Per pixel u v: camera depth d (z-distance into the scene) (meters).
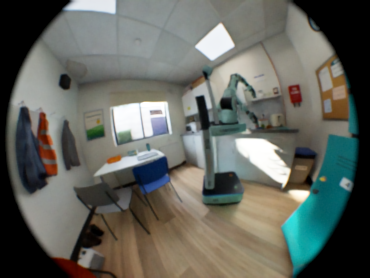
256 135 0.735
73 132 0.567
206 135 0.689
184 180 1.459
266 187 0.620
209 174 0.752
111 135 1.150
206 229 0.454
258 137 0.715
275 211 0.287
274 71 0.461
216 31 0.421
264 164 0.670
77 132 0.668
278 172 0.499
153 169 0.665
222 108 0.525
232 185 0.734
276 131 0.490
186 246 0.314
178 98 2.108
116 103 1.146
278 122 0.538
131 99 1.336
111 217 0.521
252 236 0.221
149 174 0.641
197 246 0.302
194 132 1.857
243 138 0.902
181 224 0.559
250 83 0.882
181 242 0.356
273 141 0.553
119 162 0.977
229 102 0.444
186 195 1.036
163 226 0.539
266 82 0.648
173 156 1.937
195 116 2.086
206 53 0.882
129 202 0.493
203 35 0.528
